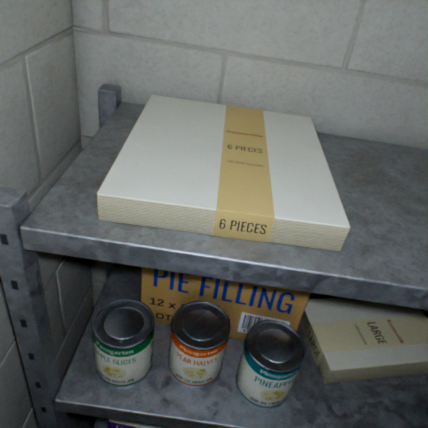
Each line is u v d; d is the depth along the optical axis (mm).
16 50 559
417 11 678
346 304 872
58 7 663
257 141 633
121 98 804
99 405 671
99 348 654
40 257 745
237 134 644
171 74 770
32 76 615
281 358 658
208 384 724
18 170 618
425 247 529
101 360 669
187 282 745
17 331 564
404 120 786
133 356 656
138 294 878
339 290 474
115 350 638
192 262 467
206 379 709
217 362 697
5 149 572
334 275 463
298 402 722
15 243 469
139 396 693
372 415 721
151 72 770
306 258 479
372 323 836
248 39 723
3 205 439
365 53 721
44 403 671
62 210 492
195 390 715
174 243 469
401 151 778
